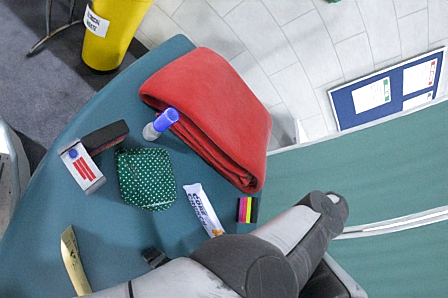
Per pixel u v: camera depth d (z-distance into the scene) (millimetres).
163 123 230
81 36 682
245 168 344
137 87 292
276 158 687
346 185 436
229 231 370
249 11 608
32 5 352
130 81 282
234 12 631
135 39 864
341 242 372
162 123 231
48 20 378
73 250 116
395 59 434
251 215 370
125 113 262
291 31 624
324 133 1080
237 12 627
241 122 387
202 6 637
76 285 90
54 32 489
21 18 316
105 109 234
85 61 660
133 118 272
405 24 268
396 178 295
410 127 271
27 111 423
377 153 367
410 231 194
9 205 198
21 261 70
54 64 547
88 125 207
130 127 263
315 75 765
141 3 457
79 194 173
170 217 272
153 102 291
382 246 243
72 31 628
